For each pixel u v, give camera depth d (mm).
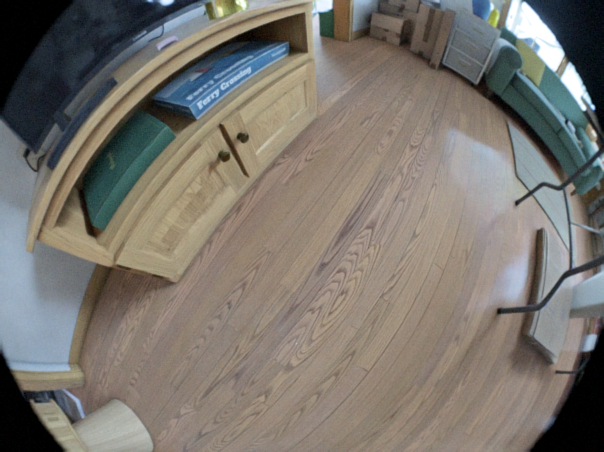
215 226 679
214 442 409
